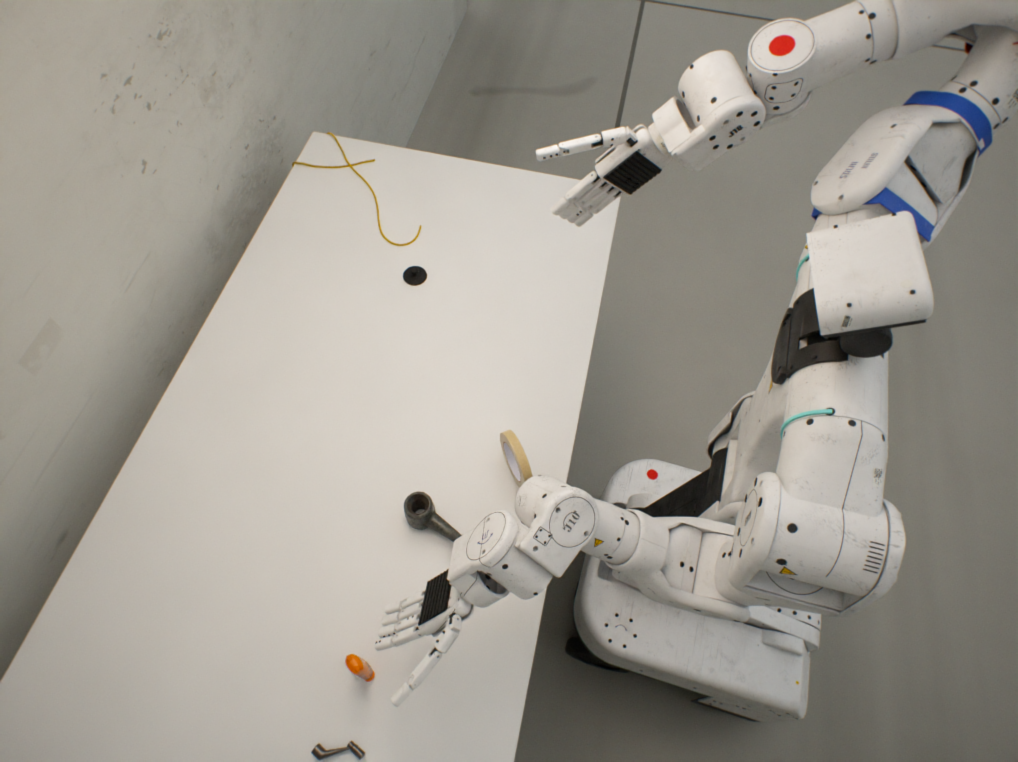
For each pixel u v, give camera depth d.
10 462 1.064
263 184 1.676
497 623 1.080
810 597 0.695
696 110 0.790
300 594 1.092
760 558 0.639
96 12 1.049
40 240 1.033
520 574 0.783
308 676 1.030
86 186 1.102
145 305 1.316
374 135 2.384
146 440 1.223
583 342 1.370
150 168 1.248
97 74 1.077
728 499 0.968
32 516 1.135
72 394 1.169
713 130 0.774
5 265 0.980
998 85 0.729
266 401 1.273
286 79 1.682
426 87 2.894
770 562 0.642
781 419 0.736
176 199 1.344
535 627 1.079
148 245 1.288
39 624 1.054
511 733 0.999
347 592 1.096
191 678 1.022
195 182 1.395
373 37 2.188
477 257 1.478
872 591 0.623
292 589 1.096
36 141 0.989
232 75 1.447
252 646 1.049
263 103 1.597
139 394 1.356
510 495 1.193
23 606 1.158
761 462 0.903
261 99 1.584
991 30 0.739
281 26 1.605
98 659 1.031
